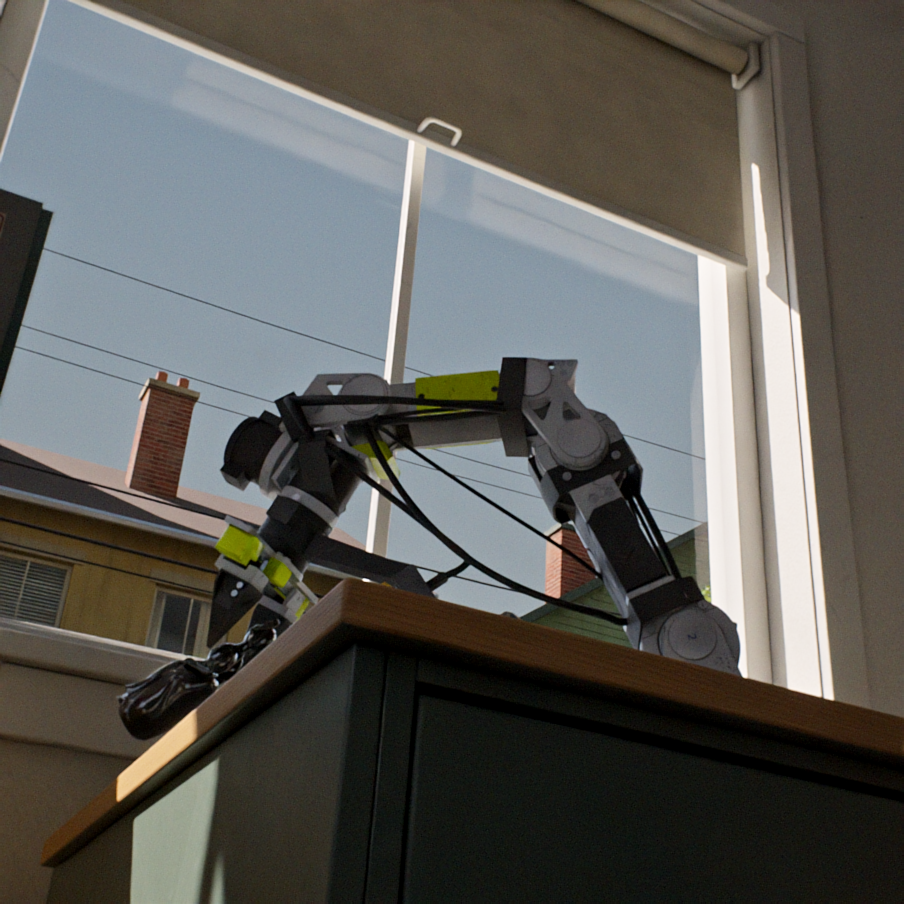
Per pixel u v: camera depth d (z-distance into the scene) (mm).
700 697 565
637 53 2106
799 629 1685
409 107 1796
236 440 1095
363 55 1797
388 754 499
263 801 569
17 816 1120
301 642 541
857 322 1972
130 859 793
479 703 540
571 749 540
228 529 999
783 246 1967
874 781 610
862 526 1782
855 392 1898
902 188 2184
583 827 527
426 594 1013
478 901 492
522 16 2004
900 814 609
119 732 1176
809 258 1955
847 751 604
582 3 2097
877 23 2373
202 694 1019
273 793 558
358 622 502
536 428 1059
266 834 552
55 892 1016
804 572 1707
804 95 2134
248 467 1092
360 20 1823
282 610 1076
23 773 1137
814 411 1810
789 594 1723
